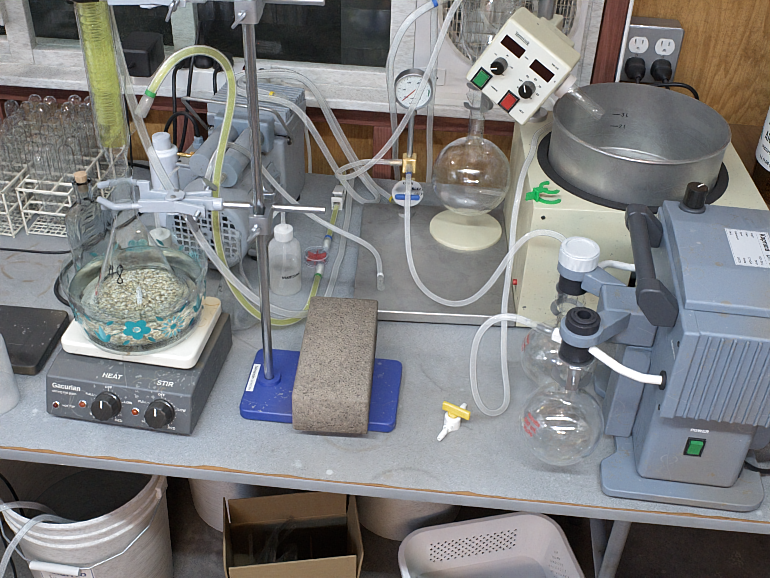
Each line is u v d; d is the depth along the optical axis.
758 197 1.293
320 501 1.765
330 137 1.851
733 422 1.011
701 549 1.969
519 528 1.896
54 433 1.182
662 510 1.113
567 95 1.377
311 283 1.461
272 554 1.852
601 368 1.289
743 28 1.632
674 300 0.980
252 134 1.016
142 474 1.839
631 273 1.324
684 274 0.993
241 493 1.860
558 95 1.332
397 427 1.212
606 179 1.253
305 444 1.182
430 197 1.685
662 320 0.982
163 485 1.647
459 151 1.841
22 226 1.557
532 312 1.360
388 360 1.289
